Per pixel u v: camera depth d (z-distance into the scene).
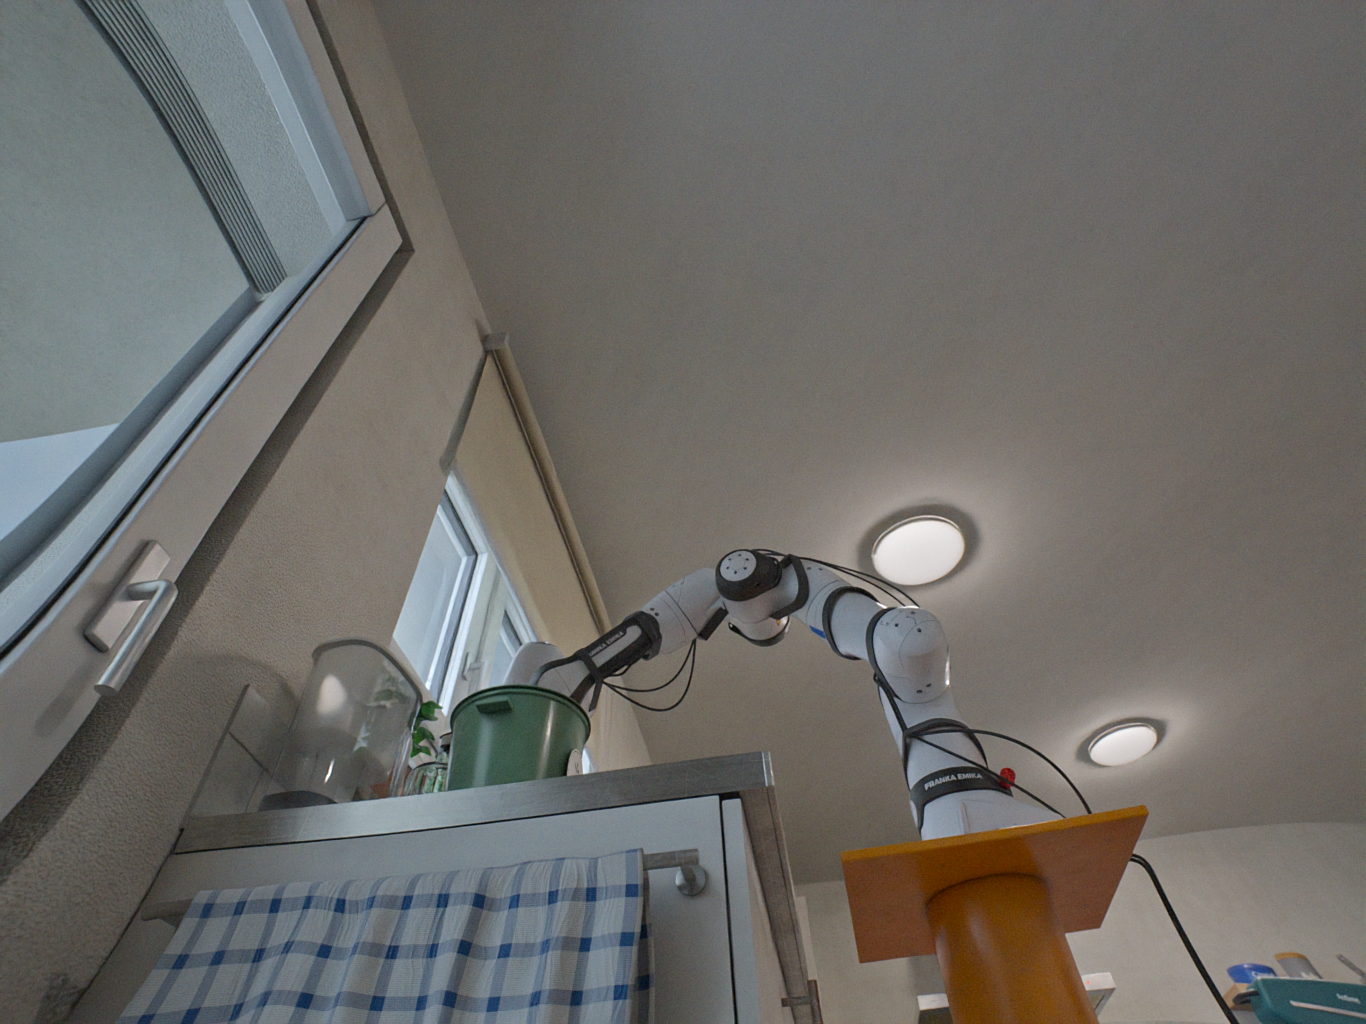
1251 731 3.514
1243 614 2.937
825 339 2.079
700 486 2.405
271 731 0.903
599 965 0.535
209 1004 0.564
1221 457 2.408
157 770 0.730
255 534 0.943
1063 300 2.031
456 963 0.545
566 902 0.570
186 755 0.771
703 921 0.599
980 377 2.180
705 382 2.152
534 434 2.129
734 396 2.187
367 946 0.565
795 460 2.350
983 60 1.643
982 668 3.089
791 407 2.220
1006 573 2.724
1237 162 1.802
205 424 0.889
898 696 1.144
